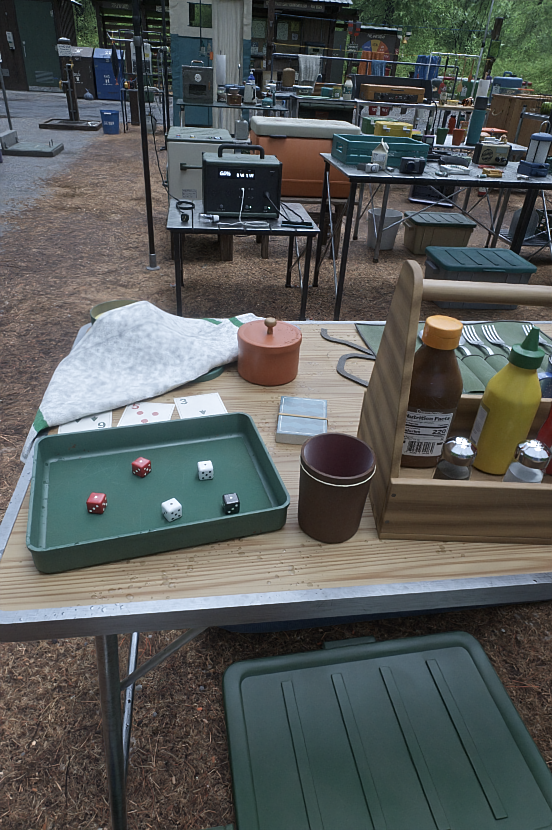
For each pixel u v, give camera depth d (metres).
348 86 5.178
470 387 0.791
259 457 0.620
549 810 0.943
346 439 0.536
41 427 0.647
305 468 0.497
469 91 6.337
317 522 0.517
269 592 0.476
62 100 13.003
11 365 2.171
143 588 0.473
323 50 13.869
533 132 5.563
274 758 0.988
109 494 0.564
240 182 2.456
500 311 2.978
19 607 0.450
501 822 0.924
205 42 8.739
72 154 6.537
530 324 1.025
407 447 0.607
